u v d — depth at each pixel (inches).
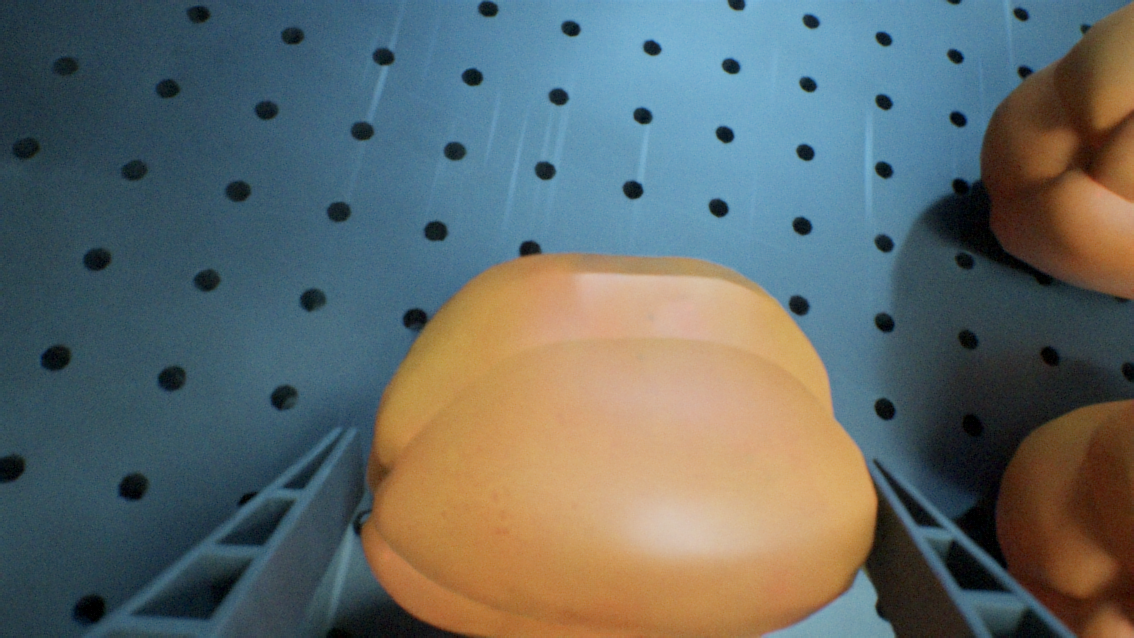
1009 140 6.93
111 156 6.81
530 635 4.33
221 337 6.43
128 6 7.35
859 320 7.54
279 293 6.65
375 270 6.87
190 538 5.88
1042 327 7.88
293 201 6.96
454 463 3.82
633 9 8.39
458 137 7.48
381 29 7.75
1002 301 7.91
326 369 6.49
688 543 3.62
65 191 6.63
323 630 5.82
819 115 8.33
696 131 7.98
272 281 6.67
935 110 8.64
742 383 4.09
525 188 7.41
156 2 7.41
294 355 6.49
